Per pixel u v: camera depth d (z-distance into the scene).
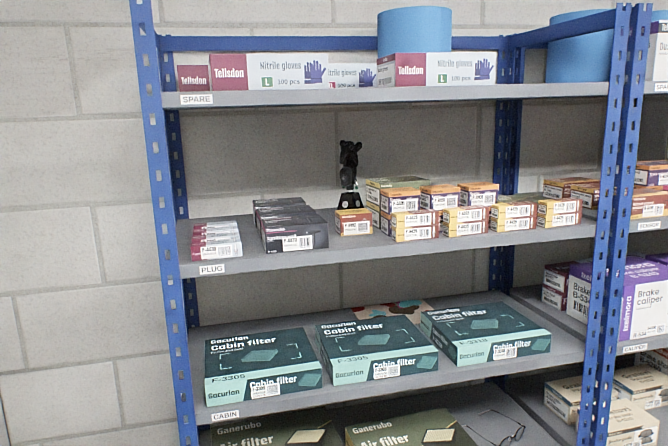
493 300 1.548
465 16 1.437
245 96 0.903
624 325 1.249
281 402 1.052
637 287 1.234
